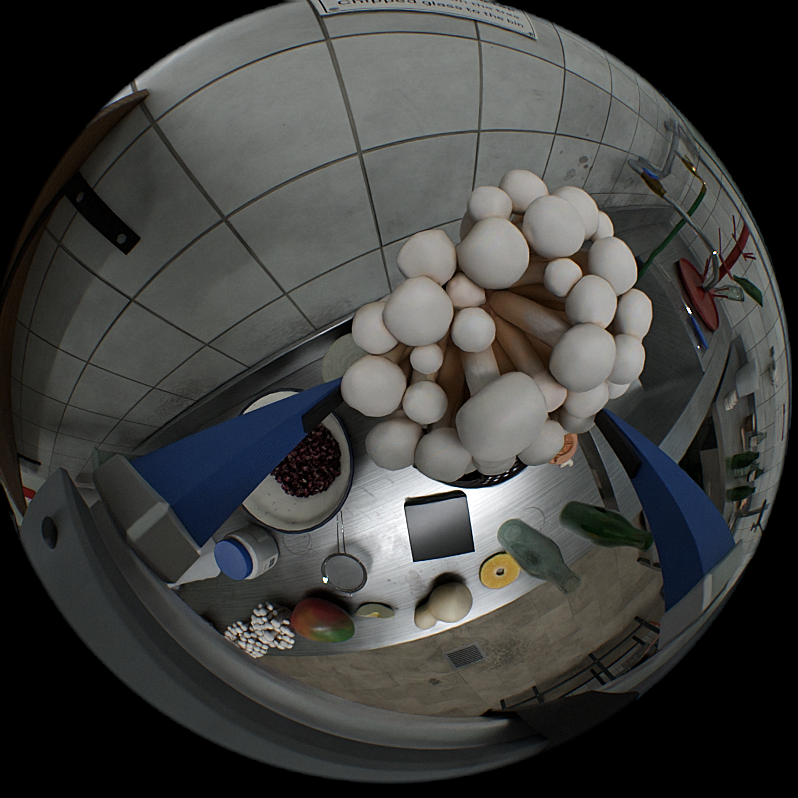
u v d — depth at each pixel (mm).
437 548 366
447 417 91
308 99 109
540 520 379
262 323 359
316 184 203
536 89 109
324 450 436
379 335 73
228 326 325
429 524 378
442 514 380
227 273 248
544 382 65
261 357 436
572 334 51
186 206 148
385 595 377
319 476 422
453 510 380
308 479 439
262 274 279
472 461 93
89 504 316
